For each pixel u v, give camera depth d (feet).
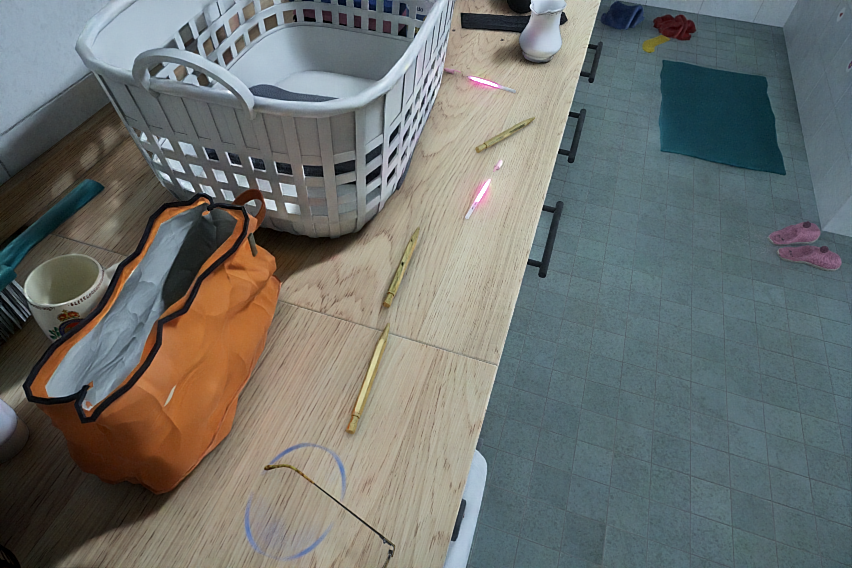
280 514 1.629
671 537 4.504
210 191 2.496
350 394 1.889
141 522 1.601
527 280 6.200
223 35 3.240
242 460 1.727
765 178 7.561
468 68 3.313
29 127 2.297
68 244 2.271
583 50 3.512
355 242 2.351
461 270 2.275
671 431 5.099
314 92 3.050
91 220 2.364
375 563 1.557
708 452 4.985
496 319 2.121
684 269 6.413
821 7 8.948
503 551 4.374
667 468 4.876
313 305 2.126
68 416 1.345
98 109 2.599
